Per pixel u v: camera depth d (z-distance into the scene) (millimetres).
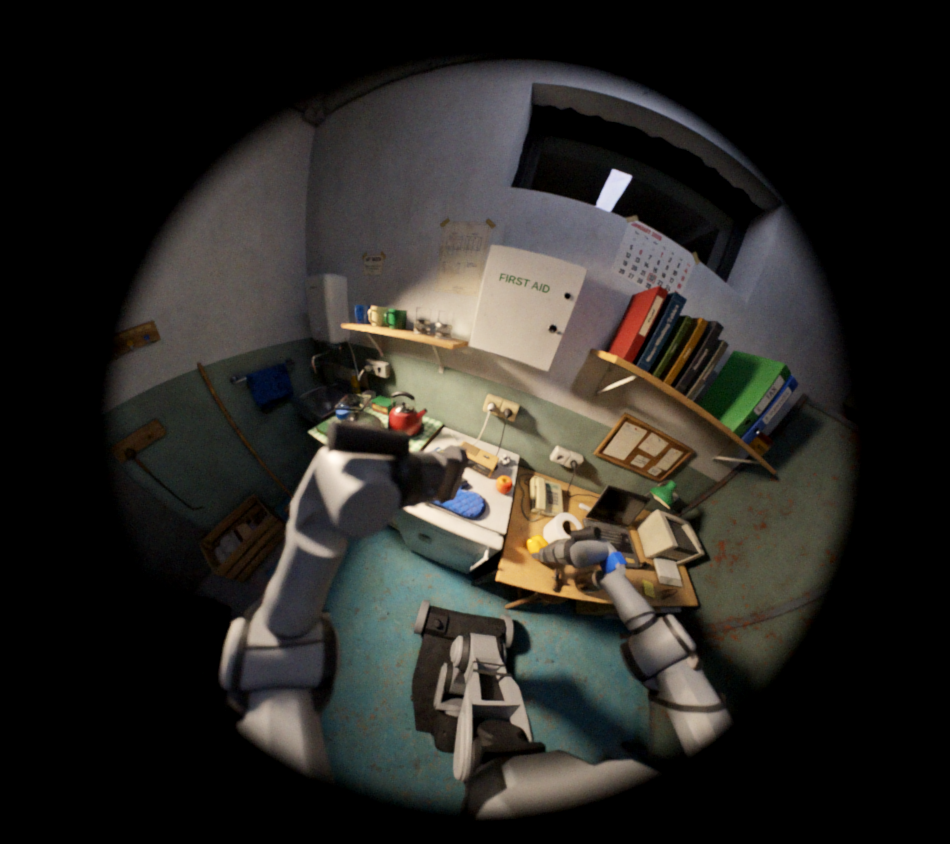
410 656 572
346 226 465
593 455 838
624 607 225
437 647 571
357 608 688
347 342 872
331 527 164
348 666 429
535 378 716
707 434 545
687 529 620
